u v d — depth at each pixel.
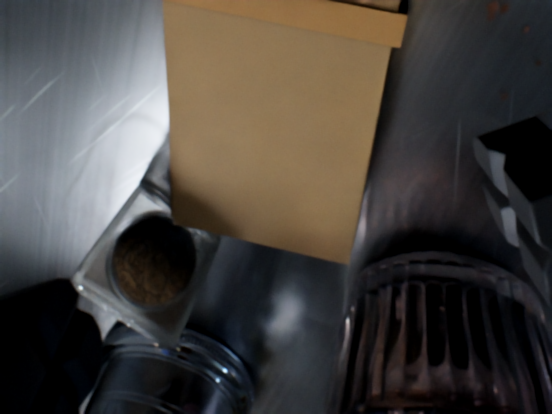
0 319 0.060
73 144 0.218
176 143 0.182
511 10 0.154
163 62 0.189
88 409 0.242
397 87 0.174
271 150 0.175
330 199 0.181
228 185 0.187
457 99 0.172
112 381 0.248
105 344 0.270
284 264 0.228
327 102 0.162
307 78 0.159
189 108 0.174
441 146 0.182
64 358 0.064
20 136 0.222
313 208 0.184
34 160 0.228
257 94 0.165
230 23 0.155
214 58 0.162
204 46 0.161
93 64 0.196
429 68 0.169
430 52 0.166
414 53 0.167
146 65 0.191
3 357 0.055
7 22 0.194
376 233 0.208
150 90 0.196
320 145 0.170
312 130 0.168
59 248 0.255
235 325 0.256
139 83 0.196
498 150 0.063
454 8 0.157
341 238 0.188
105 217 0.237
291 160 0.176
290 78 0.160
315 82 0.159
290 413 0.285
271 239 0.196
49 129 0.217
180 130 0.179
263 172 0.181
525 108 0.169
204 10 0.155
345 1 0.144
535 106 0.168
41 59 0.200
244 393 0.264
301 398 0.275
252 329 0.255
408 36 0.165
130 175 0.220
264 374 0.272
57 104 0.209
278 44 0.155
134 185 0.223
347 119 0.163
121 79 0.196
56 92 0.206
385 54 0.150
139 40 0.186
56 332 0.063
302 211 0.186
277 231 0.193
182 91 0.171
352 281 0.224
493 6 0.154
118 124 0.208
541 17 0.154
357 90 0.157
